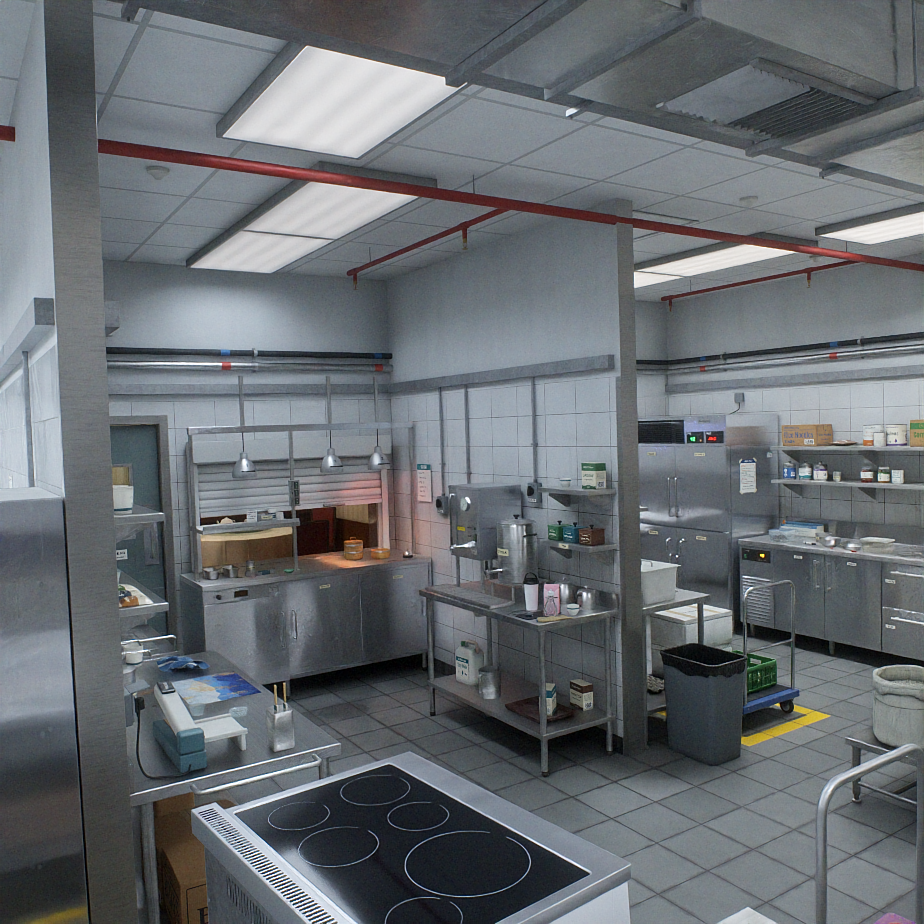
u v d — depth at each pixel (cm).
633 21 188.4
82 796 225.7
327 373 669.6
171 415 603.6
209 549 815.3
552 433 520.0
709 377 833.6
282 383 649.1
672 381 875.8
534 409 532.3
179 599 609.2
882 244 605.8
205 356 616.2
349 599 617.5
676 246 594.8
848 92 230.1
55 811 221.5
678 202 474.9
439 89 292.9
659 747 487.3
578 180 426.4
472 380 584.8
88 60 222.3
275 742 271.2
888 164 301.2
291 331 652.3
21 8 235.8
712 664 487.7
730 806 408.7
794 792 421.2
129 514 296.2
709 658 489.6
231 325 626.3
